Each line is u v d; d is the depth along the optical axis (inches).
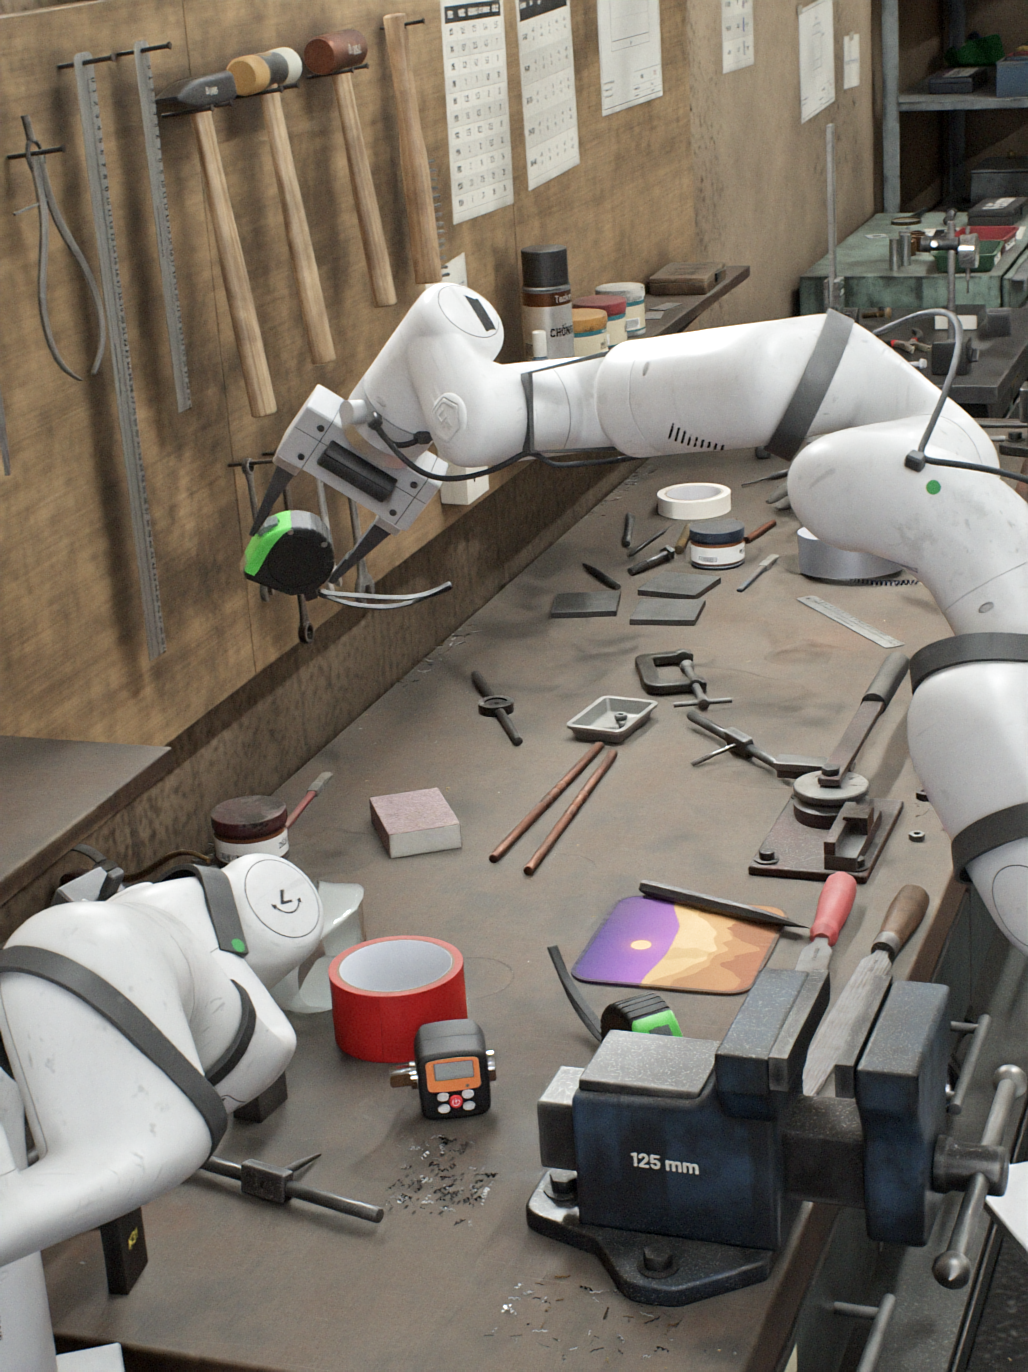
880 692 95.14
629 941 80.31
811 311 177.84
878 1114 58.05
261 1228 65.19
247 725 94.99
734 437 63.97
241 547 90.74
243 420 90.23
